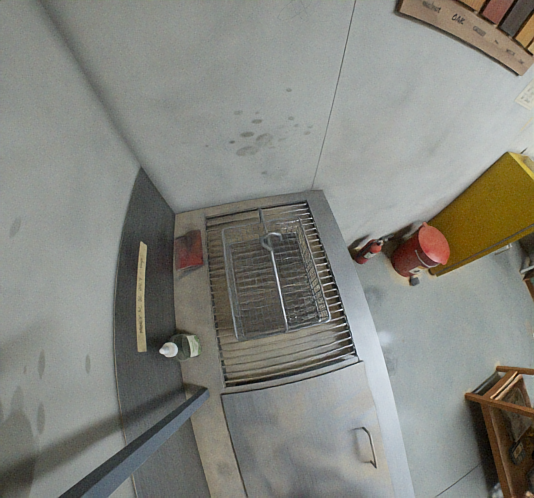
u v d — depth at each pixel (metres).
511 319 1.184
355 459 0.308
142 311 0.342
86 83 0.200
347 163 0.613
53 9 0.095
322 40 0.253
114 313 0.257
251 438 0.343
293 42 0.254
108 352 0.218
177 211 0.650
